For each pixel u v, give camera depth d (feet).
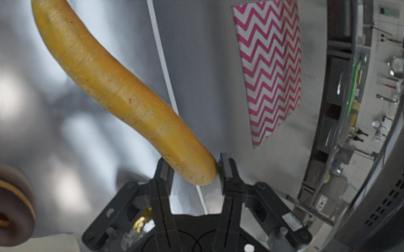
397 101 4.000
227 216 0.313
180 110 0.865
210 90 0.943
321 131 5.311
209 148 1.101
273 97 1.368
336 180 6.994
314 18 1.484
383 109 4.566
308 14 1.375
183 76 0.807
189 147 0.411
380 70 4.135
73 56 0.203
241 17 0.874
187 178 0.477
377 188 0.799
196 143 0.437
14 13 0.270
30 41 0.351
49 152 0.515
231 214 0.318
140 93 0.300
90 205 0.696
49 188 0.541
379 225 0.907
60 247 0.611
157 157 0.872
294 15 1.201
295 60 1.426
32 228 0.428
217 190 1.334
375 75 4.361
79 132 0.582
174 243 0.249
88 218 0.704
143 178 0.857
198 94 0.901
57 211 0.583
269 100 1.342
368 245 1.071
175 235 0.263
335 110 5.141
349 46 3.438
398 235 0.654
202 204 1.274
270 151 1.708
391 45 3.440
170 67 0.747
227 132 1.159
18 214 0.369
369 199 0.868
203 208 1.305
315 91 2.079
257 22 0.965
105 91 0.259
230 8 0.820
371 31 3.739
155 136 0.353
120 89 0.271
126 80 0.277
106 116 0.639
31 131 0.447
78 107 0.552
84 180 0.648
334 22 3.559
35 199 0.500
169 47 0.707
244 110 1.196
